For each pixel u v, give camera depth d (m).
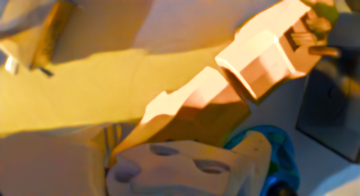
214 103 0.100
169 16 0.142
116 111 0.141
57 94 0.128
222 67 0.121
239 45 0.109
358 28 0.190
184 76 0.150
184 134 0.093
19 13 0.087
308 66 0.105
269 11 0.128
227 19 0.152
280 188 0.128
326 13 0.110
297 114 0.180
